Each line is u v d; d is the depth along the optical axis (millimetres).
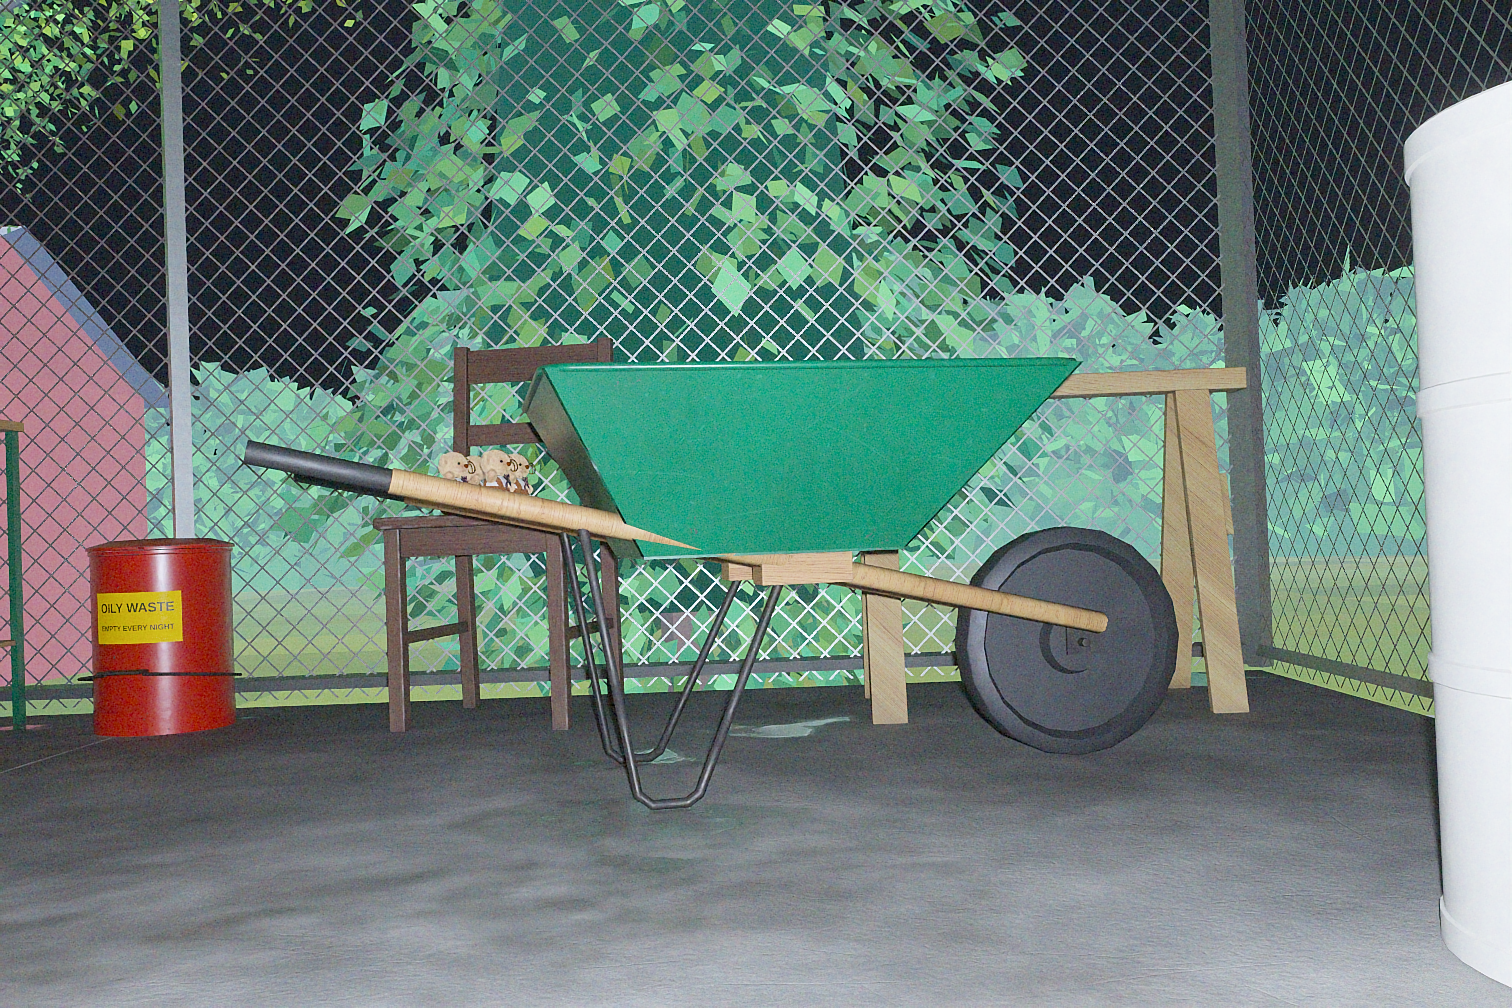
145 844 1864
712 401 1920
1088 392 2923
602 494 2018
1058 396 2949
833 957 1258
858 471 2010
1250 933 1283
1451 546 1174
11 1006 1207
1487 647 1128
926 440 2011
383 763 2484
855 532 2050
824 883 1523
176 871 1698
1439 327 1181
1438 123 1162
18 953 1369
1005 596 2188
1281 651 3177
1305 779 2013
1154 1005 1103
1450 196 1155
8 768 2593
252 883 1622
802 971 1222
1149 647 2338
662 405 1907
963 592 2156
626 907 1455
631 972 1237
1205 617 2777
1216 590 2791
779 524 2019
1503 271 1098
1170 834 1696
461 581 3266
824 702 3124
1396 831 1667
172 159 3433
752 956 1270
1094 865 1558
